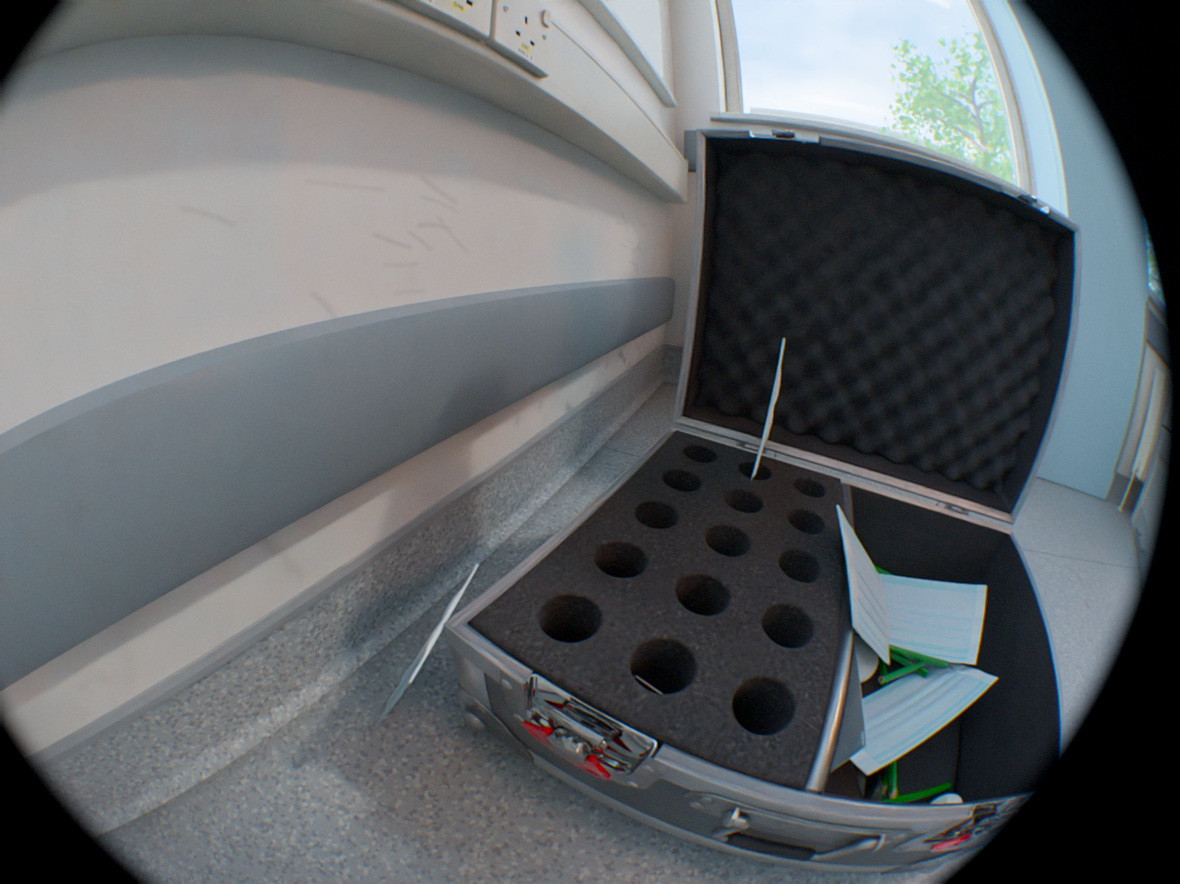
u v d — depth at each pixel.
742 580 0.209
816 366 0.353
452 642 0.191
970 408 0.237
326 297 0.228
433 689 0.273
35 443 0.063
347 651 0.286
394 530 0.329
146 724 0.096
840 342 0.328
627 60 0.525
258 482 0.187
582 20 0.376
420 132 0.249
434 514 0.369
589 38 0.404
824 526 0.249
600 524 0.269
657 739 0.123
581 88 0.330
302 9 0.101
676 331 1.060
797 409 0.386
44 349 0.070
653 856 0.124
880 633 0.199
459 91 0.264
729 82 0.842
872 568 0.246
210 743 0.142
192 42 0.078
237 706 0.177
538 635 0.180
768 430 0.223
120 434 0.108
